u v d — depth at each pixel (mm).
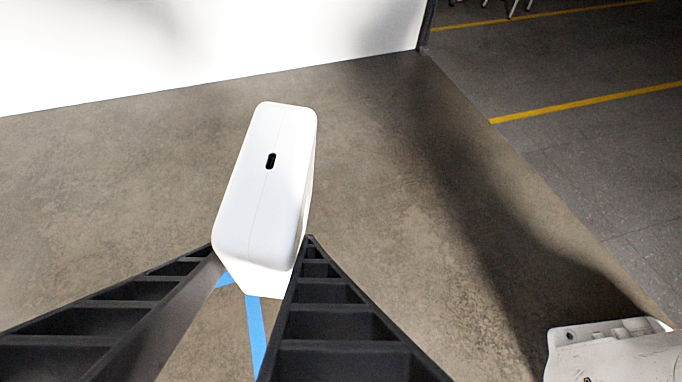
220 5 564
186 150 555
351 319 74
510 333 377
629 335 313
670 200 1569
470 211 484
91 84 606
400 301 398
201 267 95
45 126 588
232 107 629
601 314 392
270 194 102
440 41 2503
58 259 427
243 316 385
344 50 719
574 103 2037
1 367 63
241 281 125
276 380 58
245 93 657
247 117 611
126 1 516
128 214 472
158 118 606
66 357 62
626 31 2647
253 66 681
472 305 397
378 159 548
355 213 479
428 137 583
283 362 61
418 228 464
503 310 393
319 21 645
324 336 76
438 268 426
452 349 365
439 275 420
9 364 63
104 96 633
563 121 1927
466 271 424
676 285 1301
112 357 58
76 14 509
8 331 65
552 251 444
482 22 2710
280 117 122
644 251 1395
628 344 288
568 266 430
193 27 580
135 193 496
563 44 2500
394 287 409
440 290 408
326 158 547
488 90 2112
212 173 523
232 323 380
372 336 75
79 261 425
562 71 2264
